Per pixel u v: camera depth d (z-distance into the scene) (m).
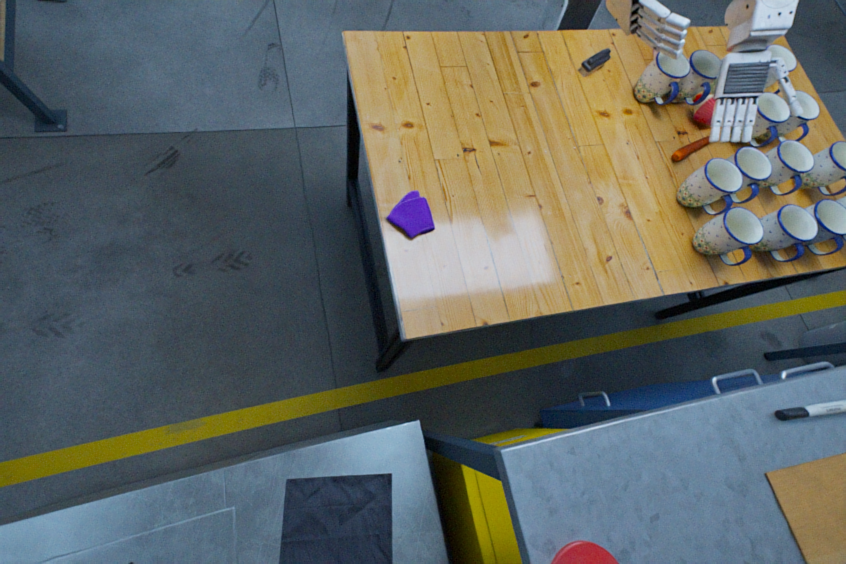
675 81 0.950
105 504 0.796
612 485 0.575
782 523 0.601
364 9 1.993
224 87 1.716
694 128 1.033
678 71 0.978
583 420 1.186
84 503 0.860
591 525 0.553
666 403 0.972
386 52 0.939
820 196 1.029
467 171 0.874
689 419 0.627
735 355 1.736
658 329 1.712
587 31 1.080
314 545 0.830
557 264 0.839
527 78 0.991
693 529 0.576
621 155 0.965
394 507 0.877
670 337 1.709
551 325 1.632
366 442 0.907
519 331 1.599
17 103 1.538
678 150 0.968
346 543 0.840
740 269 0.916
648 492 0.581
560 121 0.966
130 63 1.673
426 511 0.885
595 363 1.613
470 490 0.959
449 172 0.865
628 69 1.061
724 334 1.760
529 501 0.548
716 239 0.847
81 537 0.775
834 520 0.612
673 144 1.004
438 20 2.059
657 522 0.570
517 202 0.871
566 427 1.282
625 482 0.579
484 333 1.571
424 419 1.429
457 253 0.807
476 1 2.149
